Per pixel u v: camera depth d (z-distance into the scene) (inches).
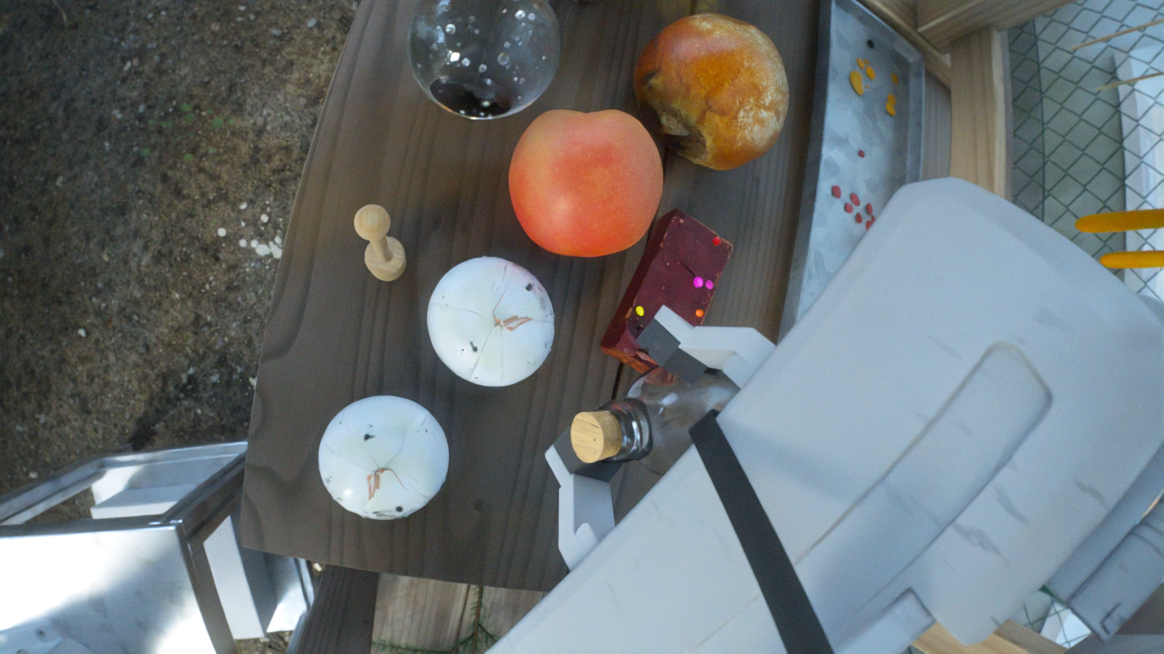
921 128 12.44
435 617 32.86
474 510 11.23
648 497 4.73
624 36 10.56
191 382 33.92
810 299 12.58
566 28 10.22
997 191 10.21
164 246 32.01
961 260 2.98
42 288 29.48
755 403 4.11
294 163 33.71
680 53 9.08
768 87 9.04
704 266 10.64
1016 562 2.23
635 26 10.59
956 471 2.78
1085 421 2.09
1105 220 6.37
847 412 3.46
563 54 10.30
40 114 27.10
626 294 11.03
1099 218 6.51
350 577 16.94
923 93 12.31
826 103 11.38
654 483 12.25
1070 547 2.02
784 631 2.92
